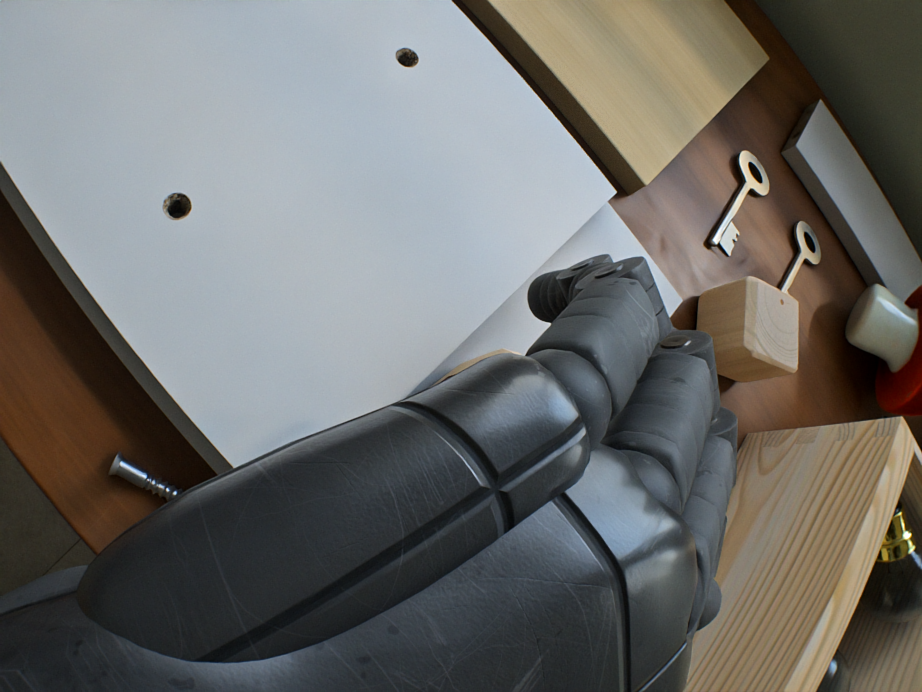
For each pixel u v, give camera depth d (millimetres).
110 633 50
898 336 352
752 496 291
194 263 206
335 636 58
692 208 351
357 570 58
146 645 50
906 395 341
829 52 446
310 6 242
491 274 251
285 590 55
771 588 232
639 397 100
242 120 222
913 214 480
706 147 369
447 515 62
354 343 223
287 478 62
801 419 359
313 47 239
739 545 270
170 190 206
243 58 226
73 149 193
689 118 345
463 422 67
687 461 90
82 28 200
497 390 70
